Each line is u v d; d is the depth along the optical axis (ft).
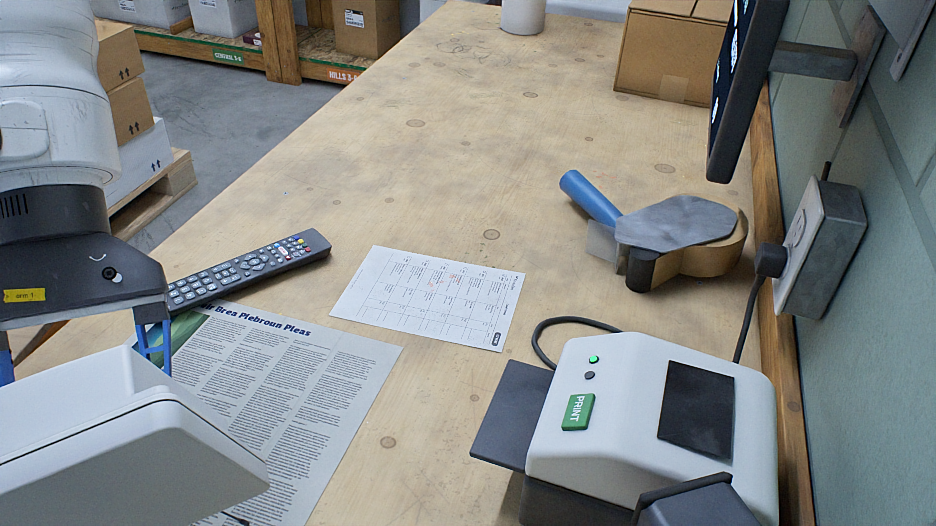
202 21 11.205
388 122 3.699
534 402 1.849
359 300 2.506
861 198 1.901
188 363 2.222
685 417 1.560
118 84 6.865
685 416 1.562
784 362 2.101
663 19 3.804
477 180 3.237
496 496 1.871
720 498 1.287
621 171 3.358
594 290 2.605
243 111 10.062
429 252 2.762
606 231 2.931
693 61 3.873
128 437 0.942
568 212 3.041
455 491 1.879
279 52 10.592
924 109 1.599
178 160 7.942
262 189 3.102
